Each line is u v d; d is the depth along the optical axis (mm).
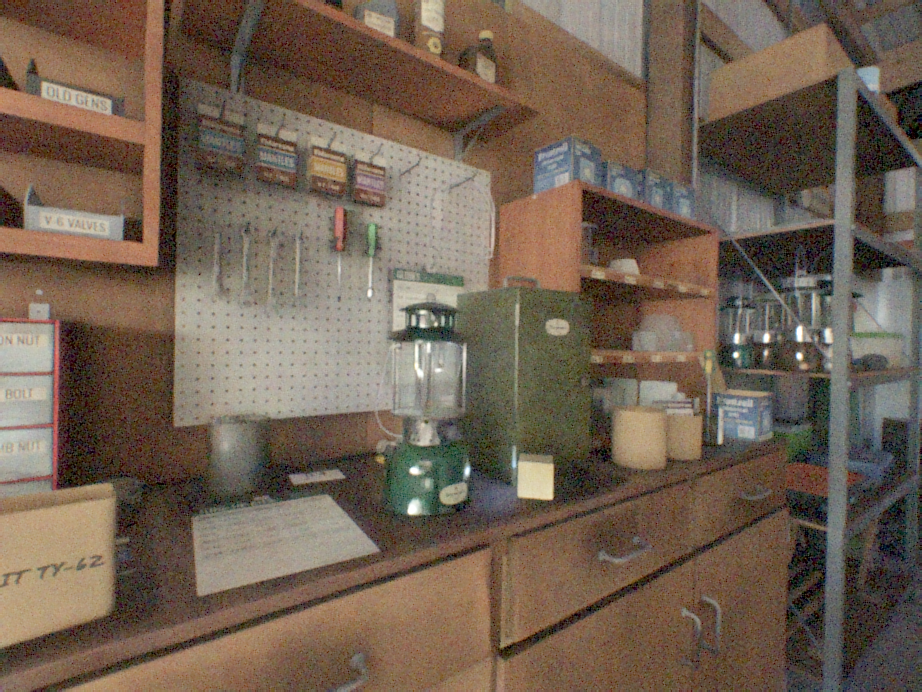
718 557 1102
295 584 510
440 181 1186
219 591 493
